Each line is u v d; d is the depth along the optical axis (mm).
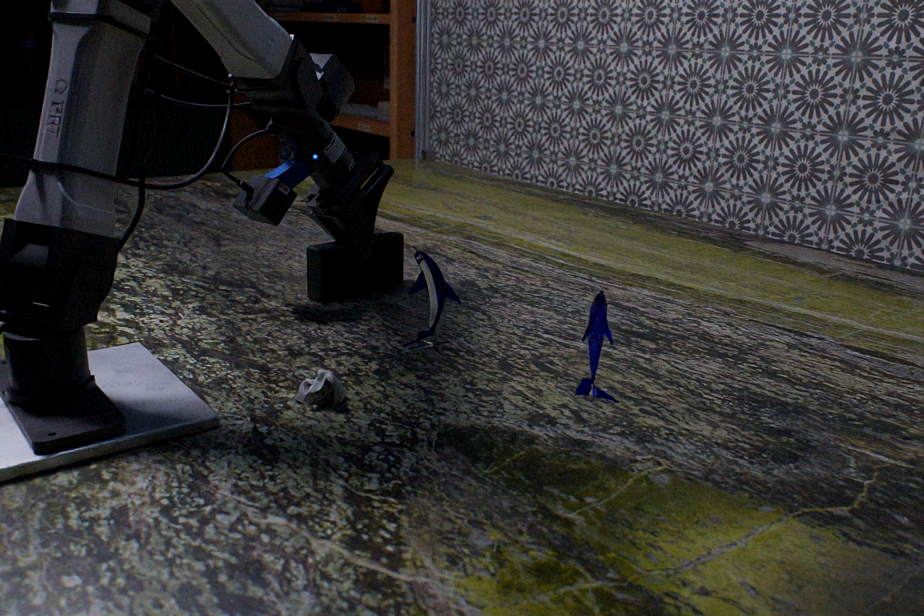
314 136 1020
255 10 894
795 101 1431
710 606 533
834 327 1050
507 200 1769
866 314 1103
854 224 1384
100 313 1026
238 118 3489
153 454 698
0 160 3153
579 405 811
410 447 721
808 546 599
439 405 802
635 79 1692
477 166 2135
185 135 3527
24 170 3208
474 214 1628
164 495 639
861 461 721
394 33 2464
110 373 824
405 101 2532
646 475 687
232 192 1767
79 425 696
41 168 723
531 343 968
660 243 1444
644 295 1156
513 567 565
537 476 680
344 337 970
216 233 1425
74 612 513
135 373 825
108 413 718
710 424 780
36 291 720
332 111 1057
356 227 1091
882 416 808
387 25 3071
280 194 1000
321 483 661
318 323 1012
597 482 674
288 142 1023
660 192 1687
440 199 1760
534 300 1121
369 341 959
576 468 695
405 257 1312
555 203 1752
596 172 1815
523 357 926
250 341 949
